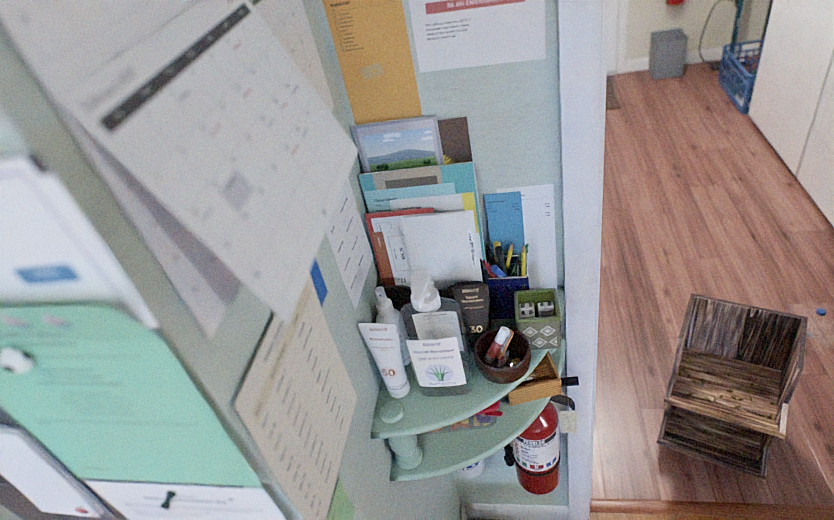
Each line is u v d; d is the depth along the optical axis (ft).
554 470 4.193
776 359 5.307
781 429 4.656
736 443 5.656
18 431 1.692
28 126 1.002
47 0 1.034
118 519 2.146
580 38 2.328
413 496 3.638
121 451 1.720
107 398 1.507
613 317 7.338
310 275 2.168
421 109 2.705
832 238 7.623
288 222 1.542
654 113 11.257
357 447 2.631
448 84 2.600
